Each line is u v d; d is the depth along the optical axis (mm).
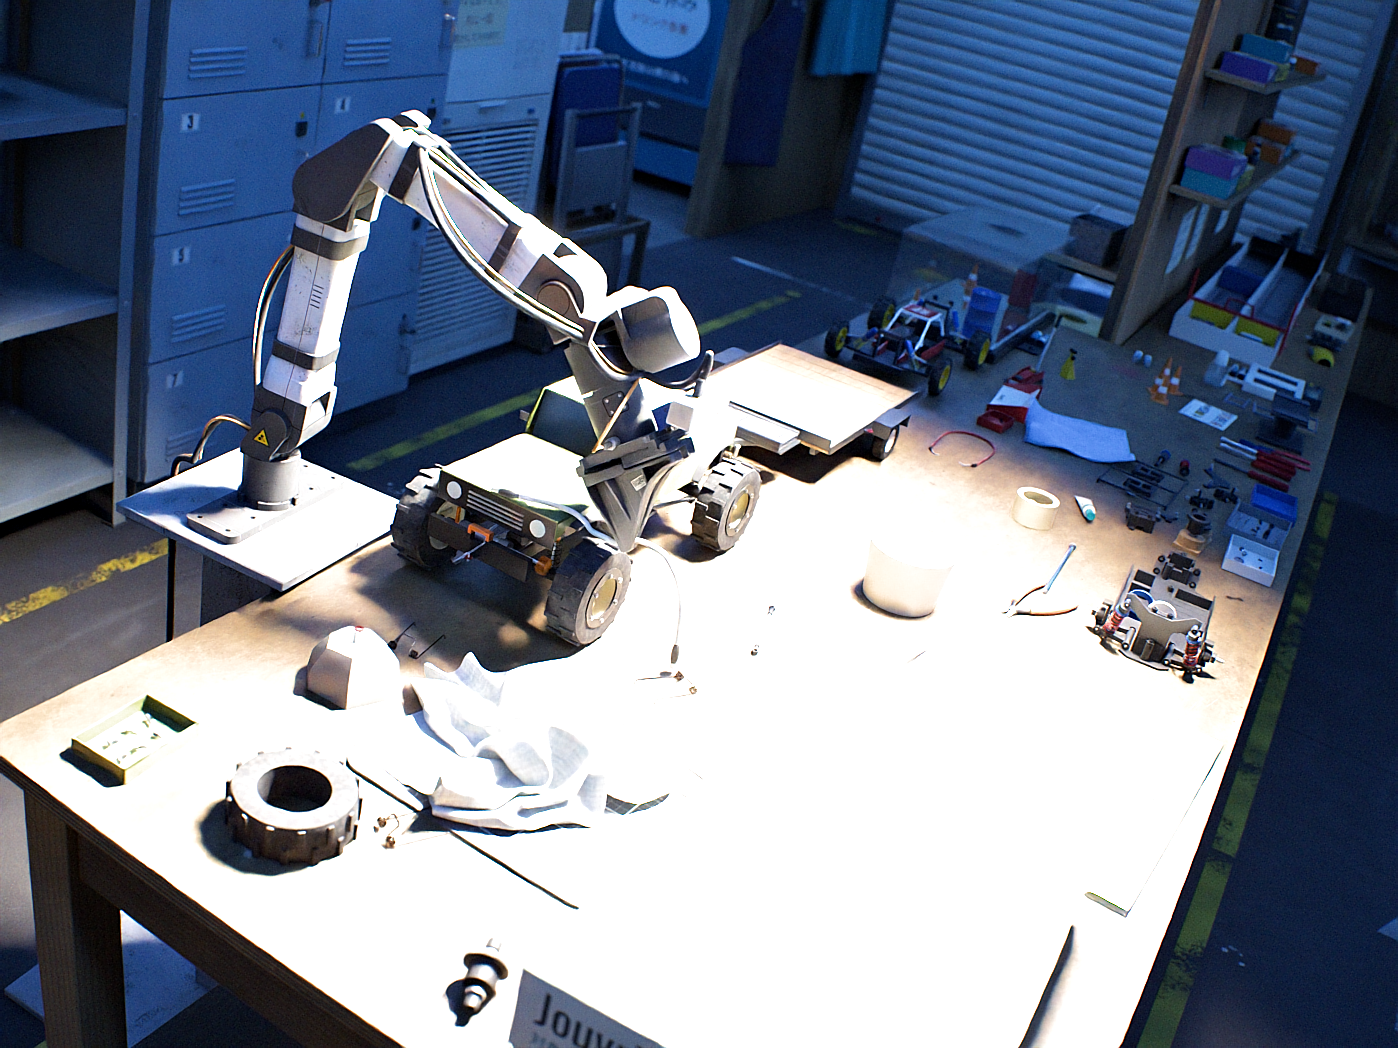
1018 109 6110
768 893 960
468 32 3425
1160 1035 2061
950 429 2167
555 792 1173
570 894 1073
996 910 982
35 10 2659
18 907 1883
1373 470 4825
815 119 6338
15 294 2572
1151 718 1459
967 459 2065
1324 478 4625
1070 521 1927
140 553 2807
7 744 1101
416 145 1253
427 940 1004
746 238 5976
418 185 1280
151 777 1104
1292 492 2221
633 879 949
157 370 2816
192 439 2985
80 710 1162
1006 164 6221
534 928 1036
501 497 1370
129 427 2878
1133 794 1333
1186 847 1270
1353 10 5212
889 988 893
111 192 2689
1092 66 5870
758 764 1097
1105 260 2907
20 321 2458
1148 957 1118
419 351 3807
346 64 2929
